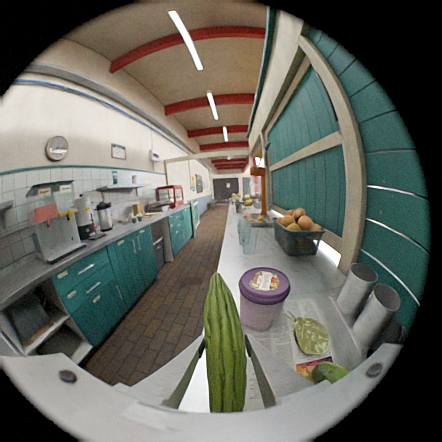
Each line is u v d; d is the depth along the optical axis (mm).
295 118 641
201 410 106
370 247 223
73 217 957
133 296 1478
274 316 241
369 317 100
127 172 2147
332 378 64
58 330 813
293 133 752
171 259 2674
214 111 3134
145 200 2727
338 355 112
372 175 180
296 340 202
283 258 557
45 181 836
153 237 2519
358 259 284
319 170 556
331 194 484
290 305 305
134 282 1524
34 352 349
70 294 730
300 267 465
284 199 1214
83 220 1160
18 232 580
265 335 241
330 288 308
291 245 541
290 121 731
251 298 237
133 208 2253
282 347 199
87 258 938
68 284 730
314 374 96
